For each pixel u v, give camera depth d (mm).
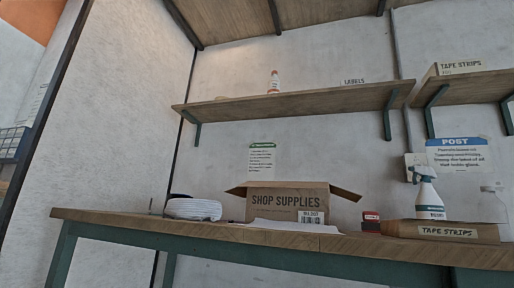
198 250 471
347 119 1015
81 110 772
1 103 1911
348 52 1119
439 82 763
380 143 938
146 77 1064
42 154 660
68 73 733
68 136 730
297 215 603
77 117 758
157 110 1133
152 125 1098
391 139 915
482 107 857
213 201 613
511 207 738
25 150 628
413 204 833
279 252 419
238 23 1266
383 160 914
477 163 807
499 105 837
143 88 1045
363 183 912
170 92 1232
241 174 1100
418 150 884
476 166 806
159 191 1137
